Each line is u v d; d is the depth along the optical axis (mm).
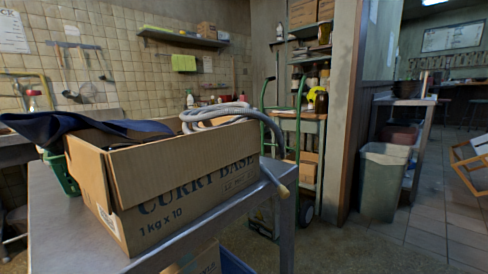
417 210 1582
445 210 1568
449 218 1472
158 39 2231
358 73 1180
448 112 4483
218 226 362
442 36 4284
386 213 1439
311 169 1575
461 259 1132
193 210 337
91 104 1880
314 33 2454
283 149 517
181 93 2528
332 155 1360
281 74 3056
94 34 1821
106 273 247
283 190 425
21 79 1542
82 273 248
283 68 3011
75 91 1747
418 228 1387
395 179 1347
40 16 1565
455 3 3783
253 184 460
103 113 1932
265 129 3354
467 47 4083
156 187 273
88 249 287
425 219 1474
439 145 3141
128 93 2092
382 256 1176
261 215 1336
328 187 1432
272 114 1649
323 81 2228
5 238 1492
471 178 2050
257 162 465
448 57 4279
